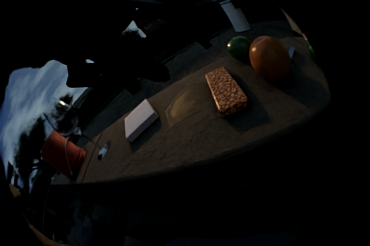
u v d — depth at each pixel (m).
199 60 1.548
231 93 0.146
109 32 0.056
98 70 0.097
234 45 0.169
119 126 0.382
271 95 0.120
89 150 0.475
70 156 0.411
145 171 0.184
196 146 0.155
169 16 0.055
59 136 0.404
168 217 0.645
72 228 1.173
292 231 0.163
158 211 0.712
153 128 0.244
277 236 0.122
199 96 0.215
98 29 0.051
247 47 0.155
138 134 0.259
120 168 0.233
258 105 0.127
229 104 0.139
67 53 0.056
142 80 2.867
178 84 0.301
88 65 0.090
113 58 0.074
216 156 0.130
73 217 1.347
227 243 0.203
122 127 0.358
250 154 0.118
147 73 0.109
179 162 0.156
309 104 0.071
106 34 0.057
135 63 0.101
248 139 0.115
